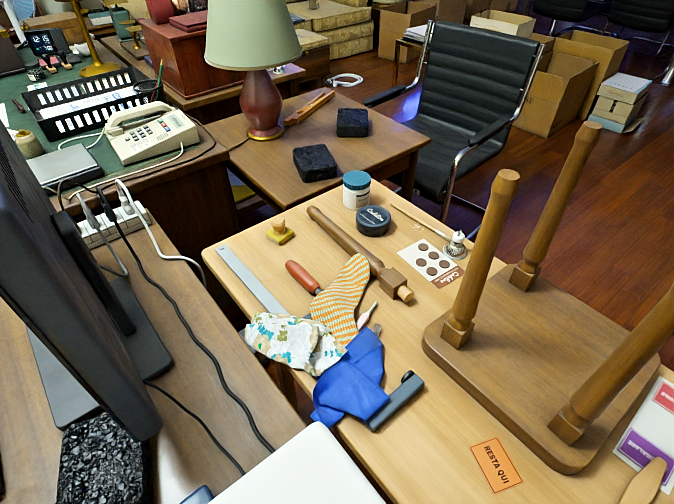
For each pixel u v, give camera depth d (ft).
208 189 3.611
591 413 1.489
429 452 1.735
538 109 8.426
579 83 8.235
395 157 3.863
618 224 6.500
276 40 3.311
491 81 5.336
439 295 2.384
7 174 1.088
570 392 1.825
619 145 8.398
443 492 1.620
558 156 8.083
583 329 2.077
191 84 4.307
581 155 1.708
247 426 1.825
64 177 2.954
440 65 5.709
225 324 2.245
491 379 1.878
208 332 2.206
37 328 0.995
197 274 4.070
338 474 0.825
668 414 1.838
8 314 2.307
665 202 6.926
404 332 2.194
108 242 2.514
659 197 7.035
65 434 1.676
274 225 2.660
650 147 8.331
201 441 1.778
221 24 3.210
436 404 1.893
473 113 5.684
